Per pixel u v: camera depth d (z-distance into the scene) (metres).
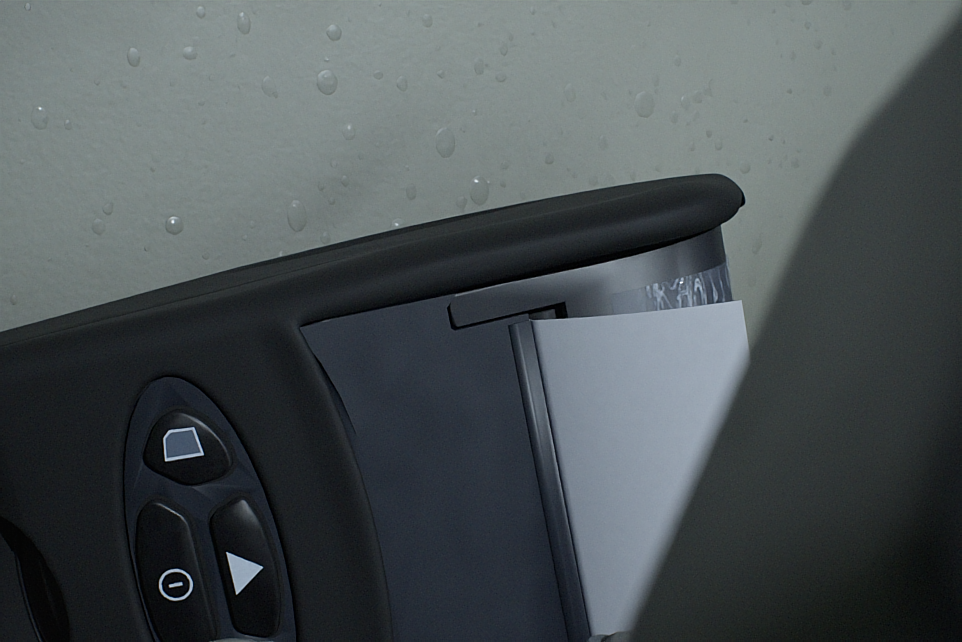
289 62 0.264
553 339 0.234
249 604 0.232
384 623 0.233
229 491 0.230
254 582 0.231
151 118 0.254
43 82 0.246
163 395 0.226
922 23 0.322
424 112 0.275
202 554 0.231
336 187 0.270
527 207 0.266
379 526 0.234
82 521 0.228
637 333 0.227
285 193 0.266
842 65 0.314
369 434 0.231
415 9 0.273
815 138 0.313
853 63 0.316
